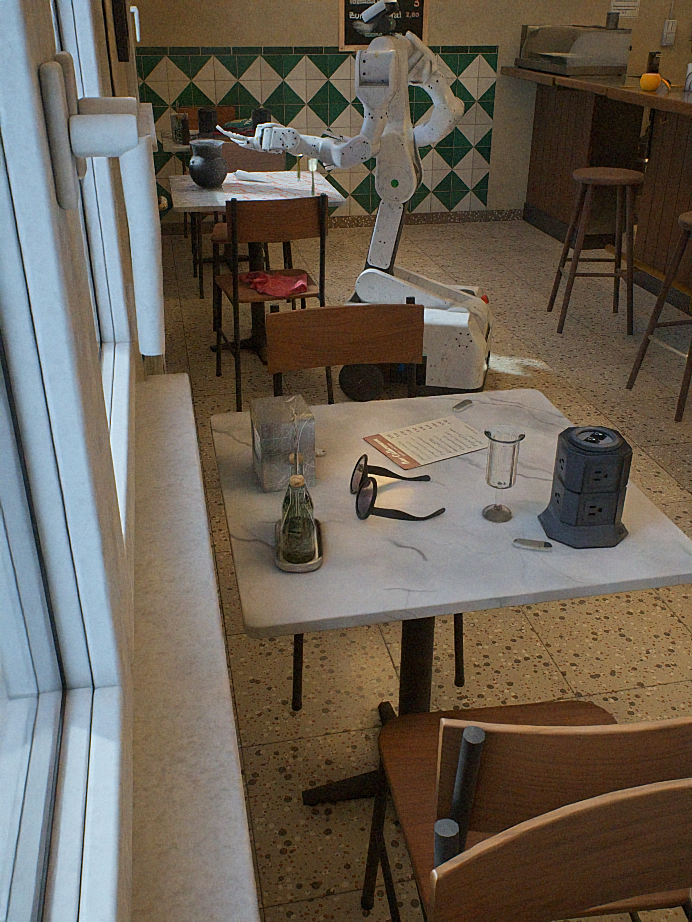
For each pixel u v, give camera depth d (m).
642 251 5.114
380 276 3.561
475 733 0.881
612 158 5.662
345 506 1.468
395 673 2.208
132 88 1.950
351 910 1.638
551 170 6.146
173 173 6.023
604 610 2.440
